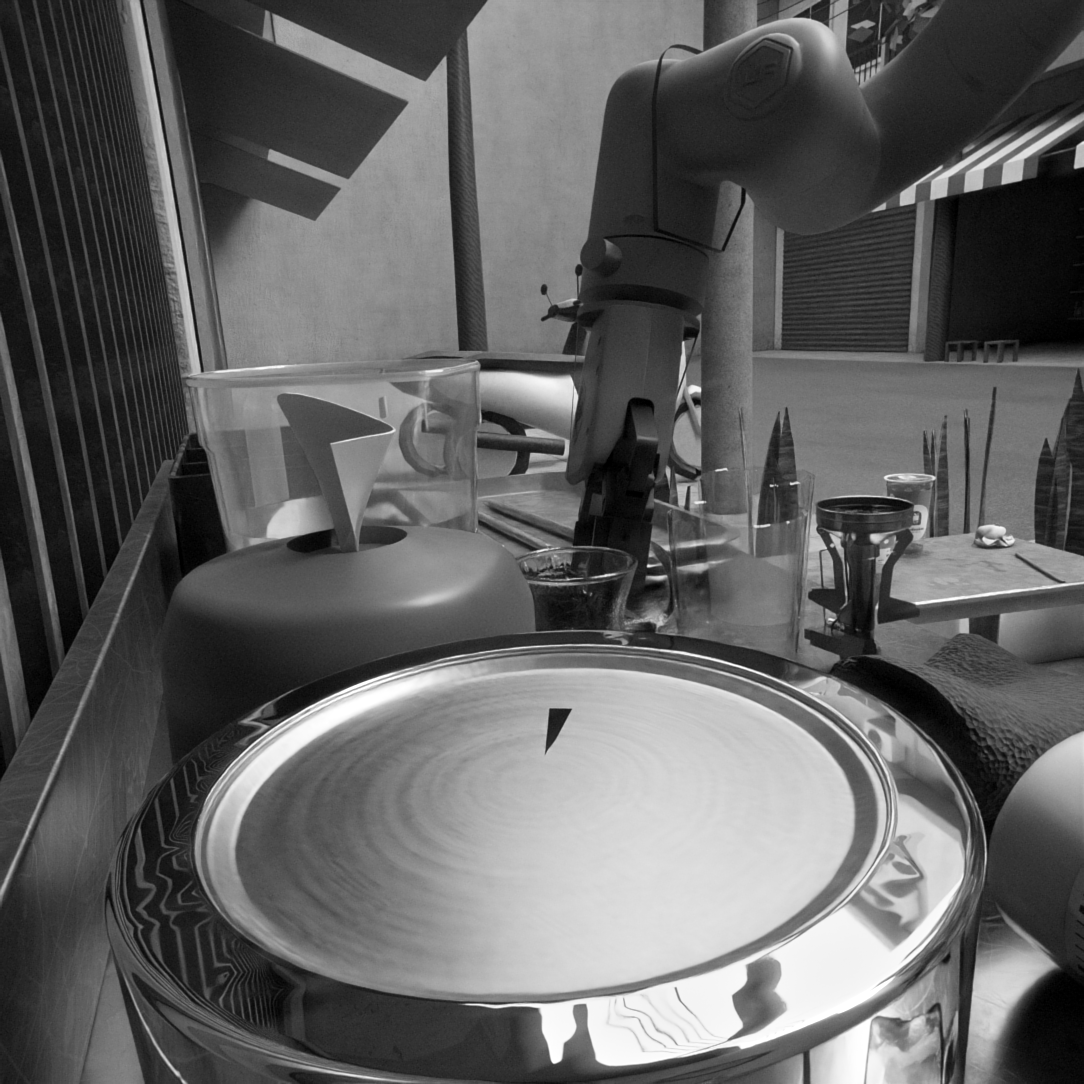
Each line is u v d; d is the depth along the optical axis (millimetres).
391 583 284
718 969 83
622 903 97
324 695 147
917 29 12764
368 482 303
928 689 354
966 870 95
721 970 83
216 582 297
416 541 316
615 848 106
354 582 284
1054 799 264
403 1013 81
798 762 123
